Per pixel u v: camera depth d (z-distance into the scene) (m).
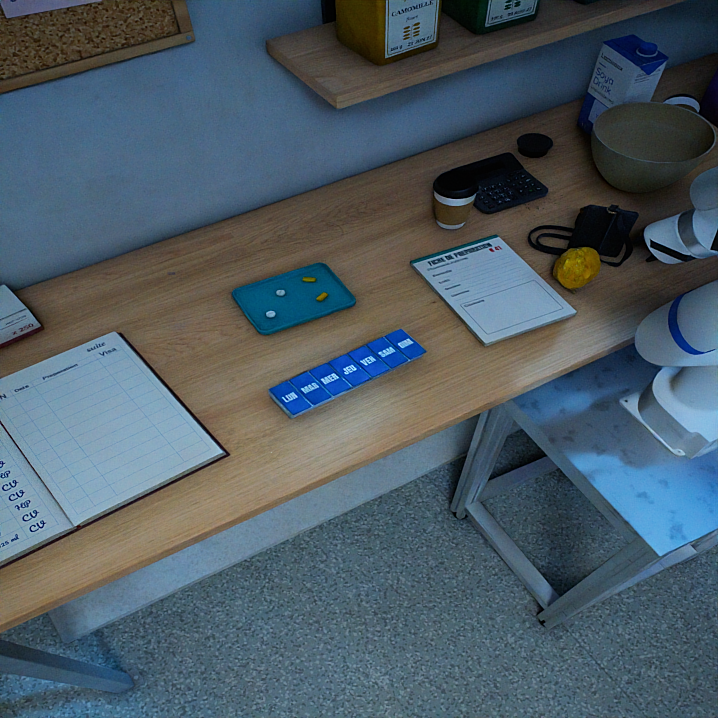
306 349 1.078
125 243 1.183
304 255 1.190
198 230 1.225
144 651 1.637
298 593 1.711
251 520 1.592
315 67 0.936
